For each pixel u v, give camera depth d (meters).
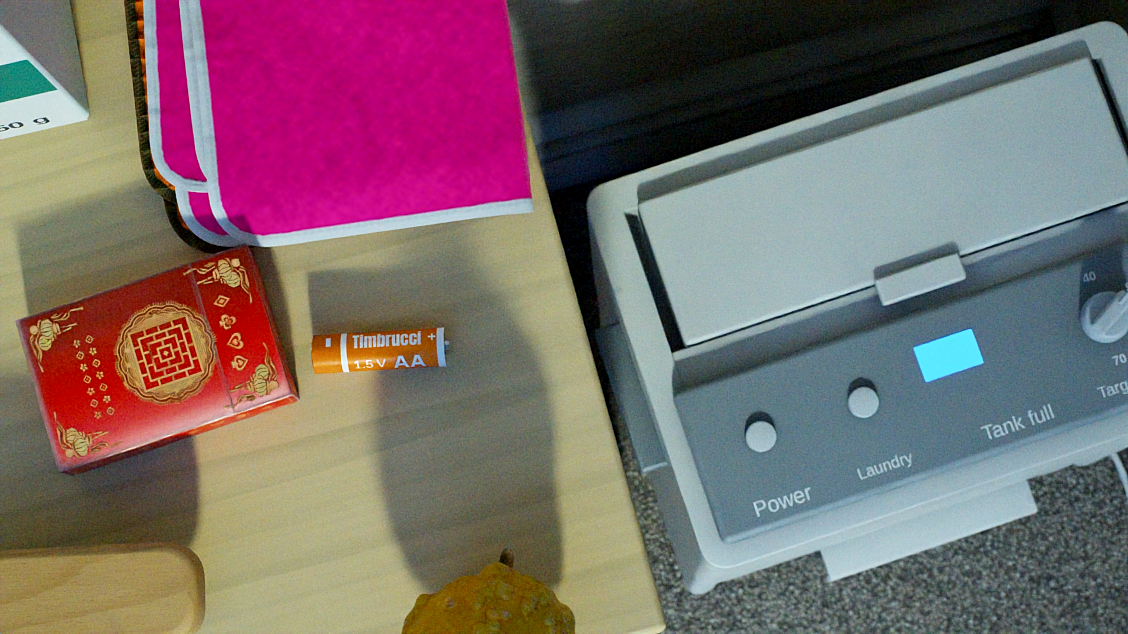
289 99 0.805
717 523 1.188
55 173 0.819
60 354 0.789
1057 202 1.211
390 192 0.799
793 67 1.580
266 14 0.810
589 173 1.700
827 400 1.194
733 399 1.197
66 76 0.792
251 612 0.790
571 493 0.792
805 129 1.231
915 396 1.193
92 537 0.796
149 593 0.758
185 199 0.804
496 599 0.730
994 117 1.220
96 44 0.826
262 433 0.800
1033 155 1.216
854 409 1.189
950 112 1.221
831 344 1.200
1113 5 1.484
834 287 1.208
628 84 1.555
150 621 0.756
